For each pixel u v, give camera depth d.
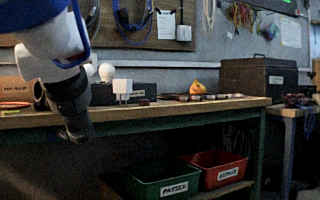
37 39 0.265
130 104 0.869
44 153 1.124
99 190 1.186
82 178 1.219
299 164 2.011
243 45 1.700
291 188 1.417
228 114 0.974
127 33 1.274
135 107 0.779
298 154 2.147
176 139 1.475
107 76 1.142
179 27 1.384
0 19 0.205
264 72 1.191
